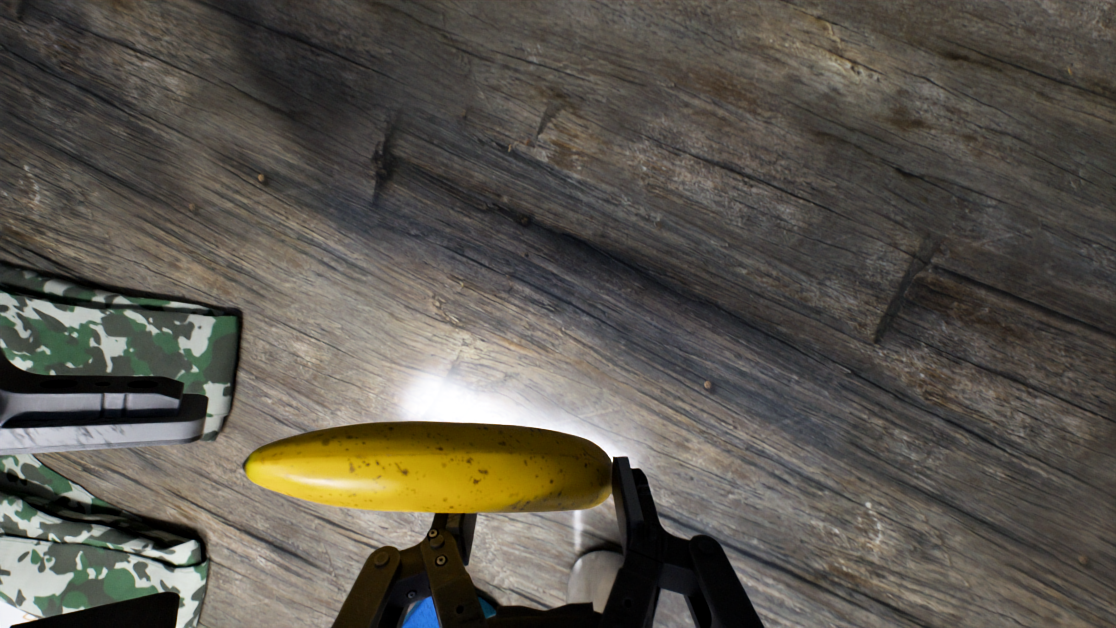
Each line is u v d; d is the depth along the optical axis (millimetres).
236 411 389
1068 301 330
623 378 360
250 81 373
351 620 131
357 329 376
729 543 360
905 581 350
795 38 336
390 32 361
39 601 391
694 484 360
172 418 118
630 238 354
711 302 351
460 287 367
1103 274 327
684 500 361
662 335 356
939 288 337
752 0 337
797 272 345
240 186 378
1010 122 327
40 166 392
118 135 385
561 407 365
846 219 340
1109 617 339
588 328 360
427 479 147
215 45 374
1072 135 324
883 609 352
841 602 355
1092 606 339
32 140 392
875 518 349
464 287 367
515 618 132
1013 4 323
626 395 360
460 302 368
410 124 363
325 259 375
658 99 346
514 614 134
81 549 398
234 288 383
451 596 132
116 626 128
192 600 389
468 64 357
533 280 362
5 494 388
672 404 358
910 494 346
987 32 325
